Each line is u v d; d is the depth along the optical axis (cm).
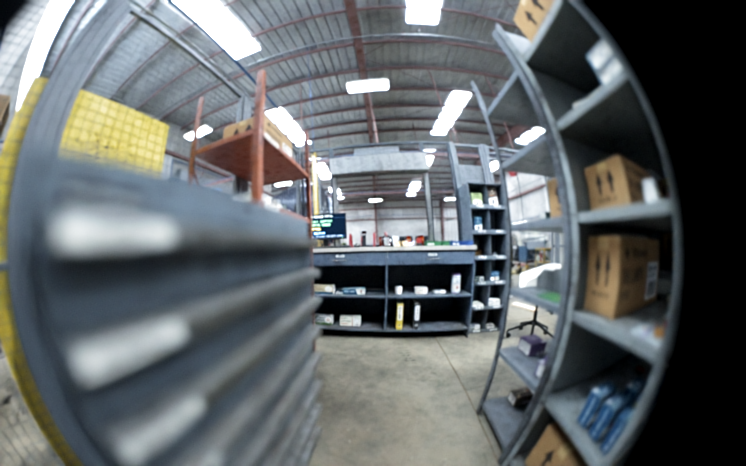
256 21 336.5
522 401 60.2
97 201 13.8
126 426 11.7
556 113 26.6
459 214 216.3
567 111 23.3
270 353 44.1
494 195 178.0
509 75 352.6
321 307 290.9
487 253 188.4
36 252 7.4
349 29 380.3
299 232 68.5
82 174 11.7
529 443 32.5
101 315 13.1
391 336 221.0
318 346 211.8
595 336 24.3
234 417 27.9
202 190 28.6
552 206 46.8
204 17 267.0
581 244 29.5
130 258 16.6
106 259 14.1
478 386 102.9
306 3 282.0
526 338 66.2
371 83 464.3
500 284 187.3
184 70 479.0
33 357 6.4
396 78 607.8
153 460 13.4
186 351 22.8
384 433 86.7
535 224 52.5
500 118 66.6
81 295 11.4
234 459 26.7
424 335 210.3
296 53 499.3
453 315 227.2
